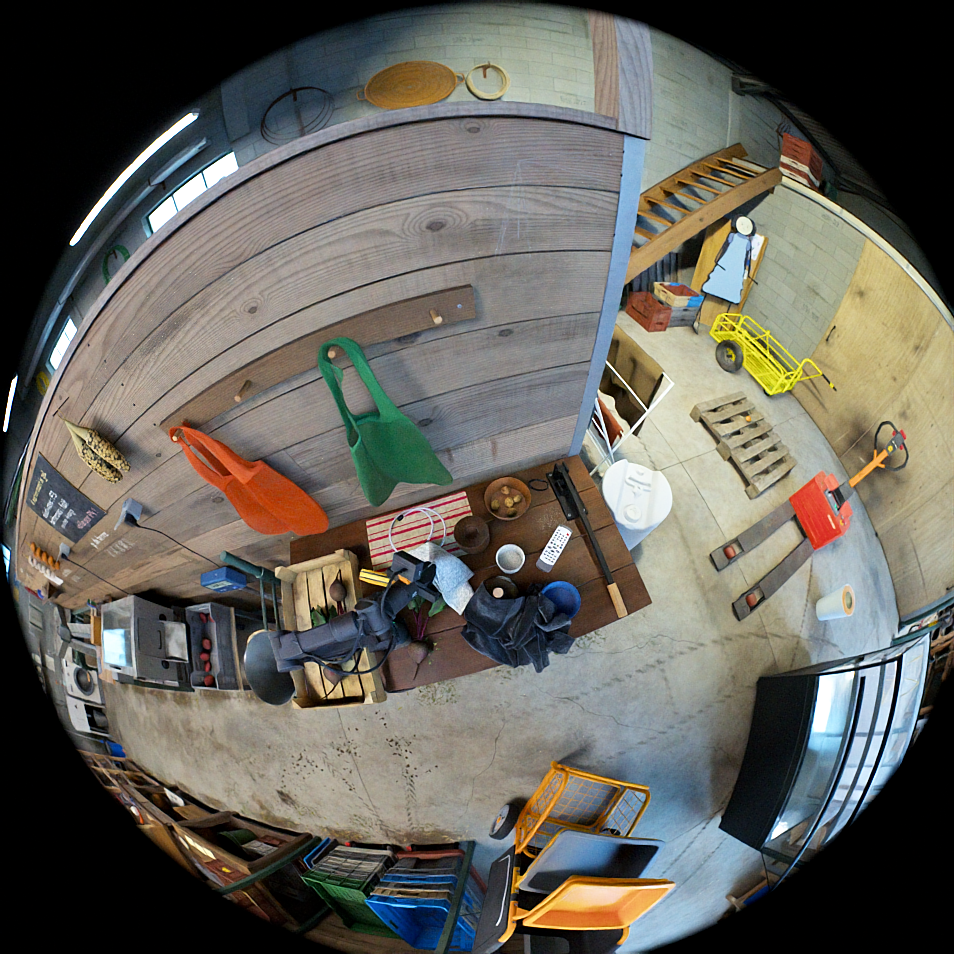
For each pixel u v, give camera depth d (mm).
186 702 1160
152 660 656
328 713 1333
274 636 506
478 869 743
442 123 200
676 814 825
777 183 939
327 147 179
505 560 950
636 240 2687
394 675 781
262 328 403
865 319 970
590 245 454
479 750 1246
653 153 1536
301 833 755
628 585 884
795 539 1661
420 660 774
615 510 1223
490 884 467
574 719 1310
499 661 780
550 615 787
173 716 1035
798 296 1813
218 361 394
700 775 958
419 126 196
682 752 1086
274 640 503
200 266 231
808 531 1569
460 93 904
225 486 599
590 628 828
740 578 1596
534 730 1295
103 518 436
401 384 640
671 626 1517
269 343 426
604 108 185
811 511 1520
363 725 1311
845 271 930
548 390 802
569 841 599
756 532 1663
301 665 511
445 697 1415
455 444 881
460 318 522
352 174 238
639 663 1433
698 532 1798
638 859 429
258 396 506
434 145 234
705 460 2084
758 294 2411
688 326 3130
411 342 556
